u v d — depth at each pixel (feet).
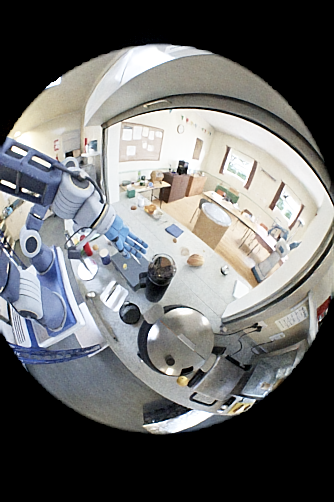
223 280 2.449
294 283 0.447
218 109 0.438
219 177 13.412
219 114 4.715
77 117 3.807
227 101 0.306
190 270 2.547
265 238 5.973
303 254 0.404
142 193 9.492
